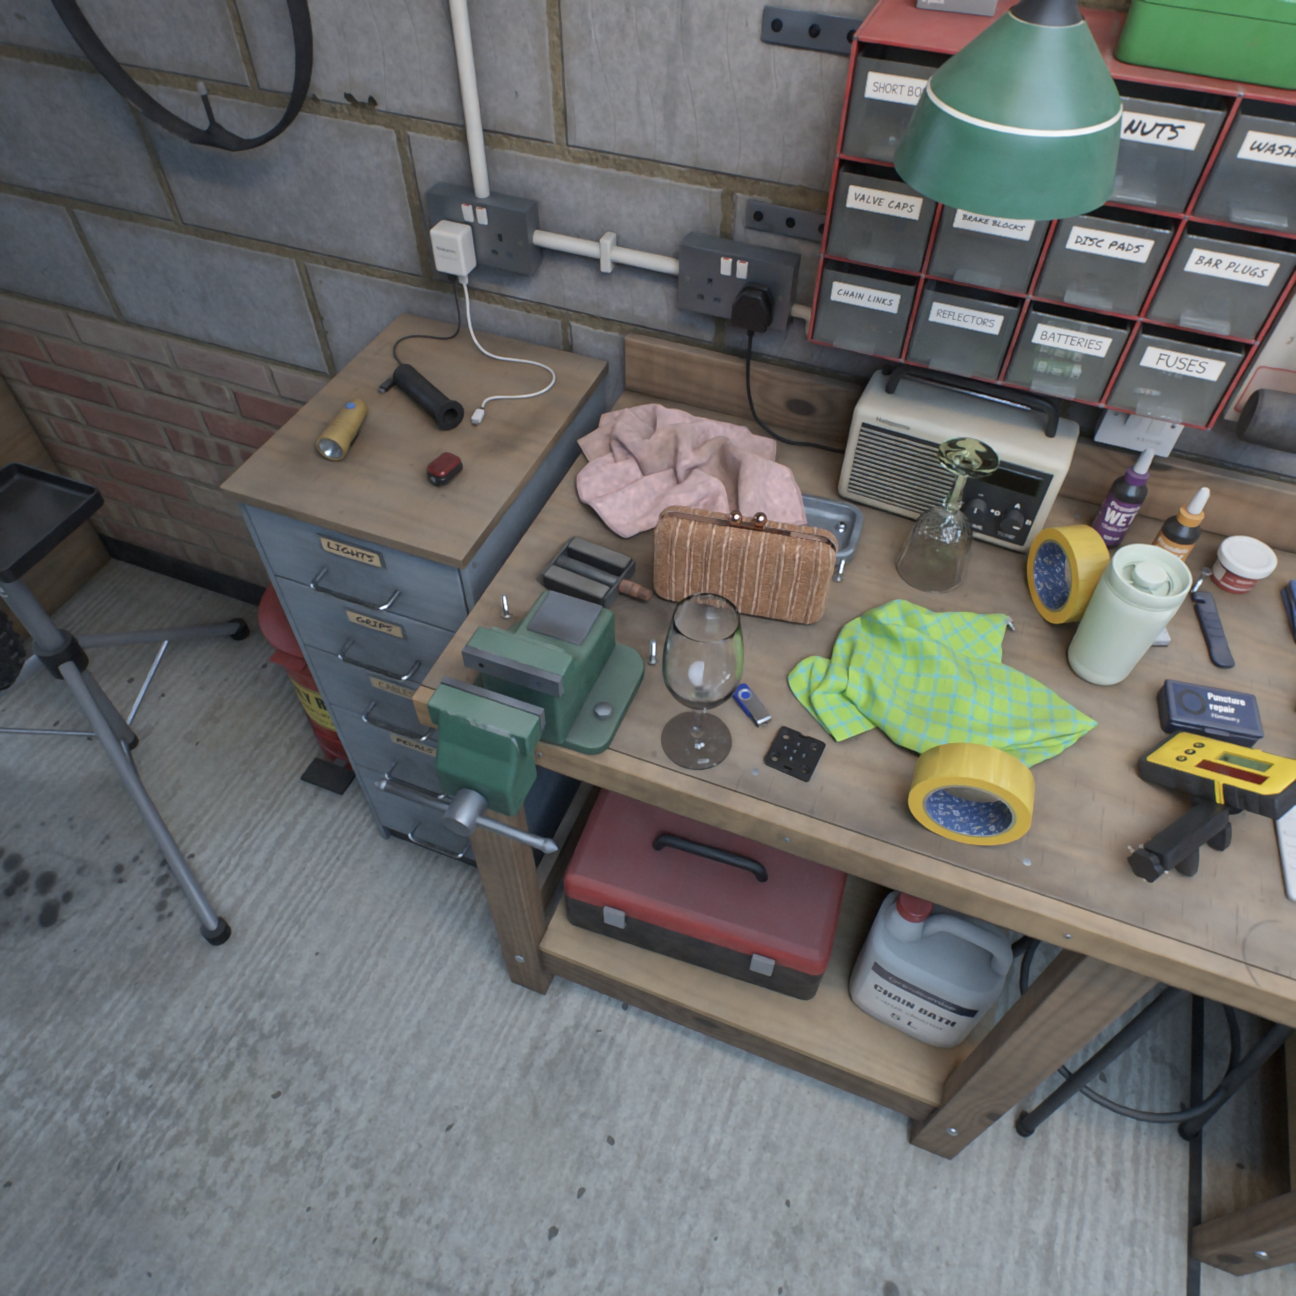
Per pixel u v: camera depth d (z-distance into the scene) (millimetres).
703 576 1045
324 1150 1526
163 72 1287
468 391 1305
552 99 1117
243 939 1750
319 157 1295
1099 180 629
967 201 632
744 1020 1466
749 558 1008
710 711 997
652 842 1480
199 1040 1633
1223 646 1055
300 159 1308
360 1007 1673
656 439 1189
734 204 1128
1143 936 844
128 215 1505
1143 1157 1536
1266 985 817
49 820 1902
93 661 2167
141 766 1988
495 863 1320
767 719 980
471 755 844
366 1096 1579
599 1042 1641
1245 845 904
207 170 1382
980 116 607
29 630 1670
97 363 1819
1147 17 747
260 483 1175
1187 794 939
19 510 1459
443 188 1236
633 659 1021
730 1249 1446
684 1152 1532
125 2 1231
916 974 1304
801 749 960
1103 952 865
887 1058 1432
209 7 1192
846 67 978
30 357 1886
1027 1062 1153
